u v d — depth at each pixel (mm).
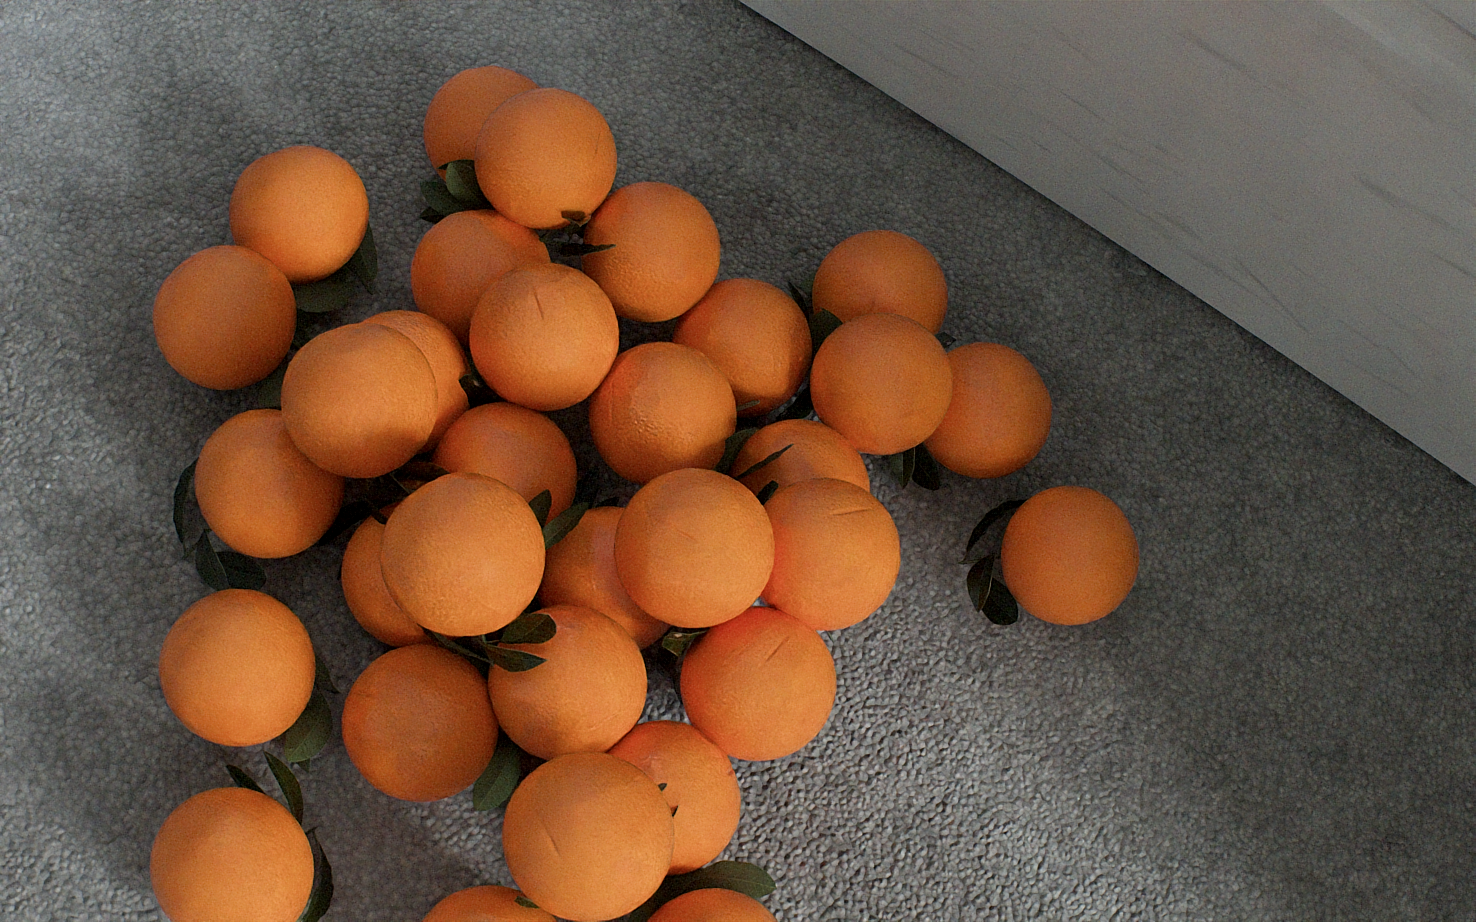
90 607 854
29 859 797
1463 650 1021
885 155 1077
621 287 923
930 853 898
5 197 936
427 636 846
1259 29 920
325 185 908
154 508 883
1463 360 1002
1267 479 1040
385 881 832
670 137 1048
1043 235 1078
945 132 1095
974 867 900
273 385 903
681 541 808
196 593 870
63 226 937
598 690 811
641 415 879
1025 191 1089
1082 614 930
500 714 822
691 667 845
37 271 923
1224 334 1078
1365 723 985
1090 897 906
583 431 955
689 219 924
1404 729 990
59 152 955
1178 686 969
